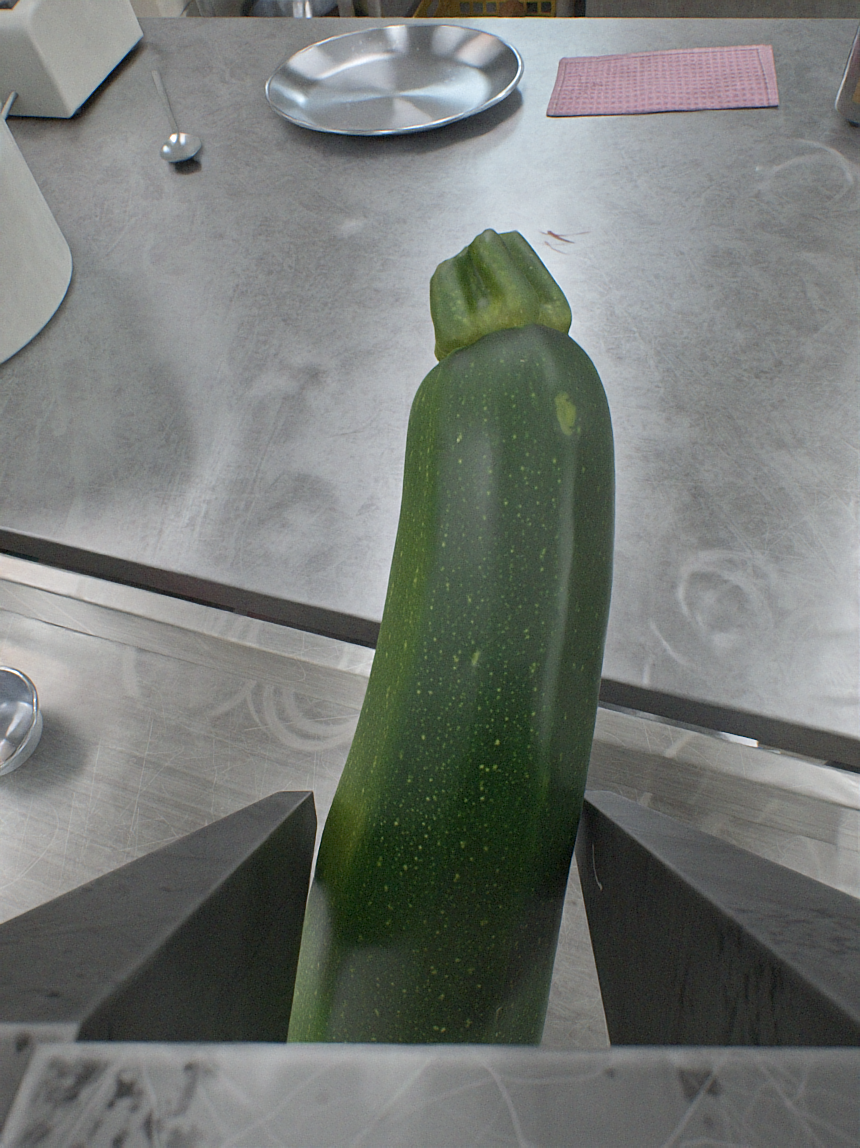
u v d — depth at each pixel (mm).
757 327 527
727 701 400
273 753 423
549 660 108
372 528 490
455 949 117
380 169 688
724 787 336
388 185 674
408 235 634
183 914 69
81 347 624
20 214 591
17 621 494
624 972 105
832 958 58
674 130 653
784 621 418
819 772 315
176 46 868
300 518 502
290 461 528
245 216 682
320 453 528
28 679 438
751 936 63
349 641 1213
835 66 665
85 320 641
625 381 520
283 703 437
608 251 589
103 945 61
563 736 113
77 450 564
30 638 486
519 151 671
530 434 105
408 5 2186
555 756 113
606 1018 116
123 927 65
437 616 110
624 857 104
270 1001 103
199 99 799
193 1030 70
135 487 537
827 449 469
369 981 121
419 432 114
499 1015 122
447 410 108
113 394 589
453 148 688
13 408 598
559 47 747
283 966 112
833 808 314
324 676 389
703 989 74
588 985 345
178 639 419
